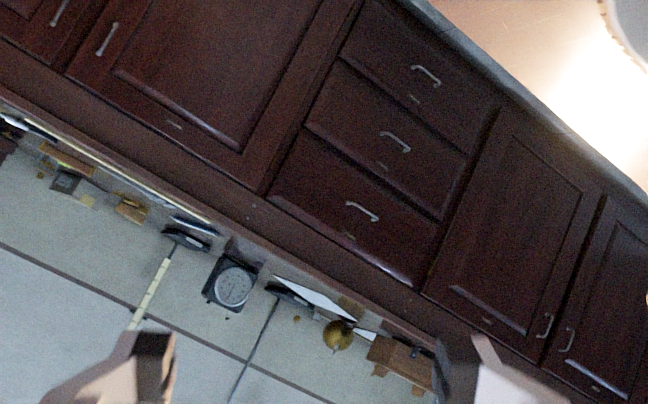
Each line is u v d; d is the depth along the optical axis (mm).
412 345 2150
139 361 173
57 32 1472
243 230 1673
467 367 176
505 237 2091
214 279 2164
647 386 2414
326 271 1806
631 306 2372
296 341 2642
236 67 1669
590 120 433
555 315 2225
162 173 1596
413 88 1926
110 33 1494
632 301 2374
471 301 2034
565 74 399
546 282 2183
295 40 1749
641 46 183
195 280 2448
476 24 393
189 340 2437
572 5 341
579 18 348
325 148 1799
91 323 2275
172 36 1592
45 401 152
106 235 2299
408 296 1934
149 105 1568
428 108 1952
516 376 171
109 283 2303
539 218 2160
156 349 177
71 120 1499
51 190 2216
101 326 2290
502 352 2104
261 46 1701
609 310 2317
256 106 1694
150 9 1574
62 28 1477
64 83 1492
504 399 170
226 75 1656
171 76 1591
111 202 2307
